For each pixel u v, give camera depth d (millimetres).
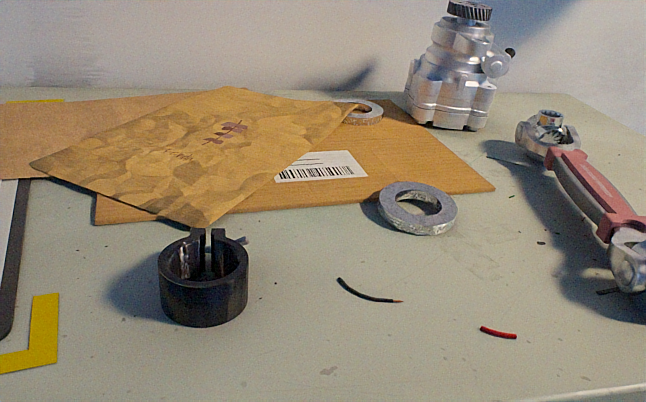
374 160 450
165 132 460
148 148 429
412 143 489
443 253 343
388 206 370
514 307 302
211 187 385
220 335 265
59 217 344
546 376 258
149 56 578
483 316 293
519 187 436
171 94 555
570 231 380
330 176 418
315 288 302
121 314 272
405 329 279
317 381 244
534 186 439
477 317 292
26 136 434
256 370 247
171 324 268
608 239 344
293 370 249
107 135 444
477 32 499
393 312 290
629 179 467
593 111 627
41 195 366
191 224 340
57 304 273
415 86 537
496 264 337
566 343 279
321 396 237
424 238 357
